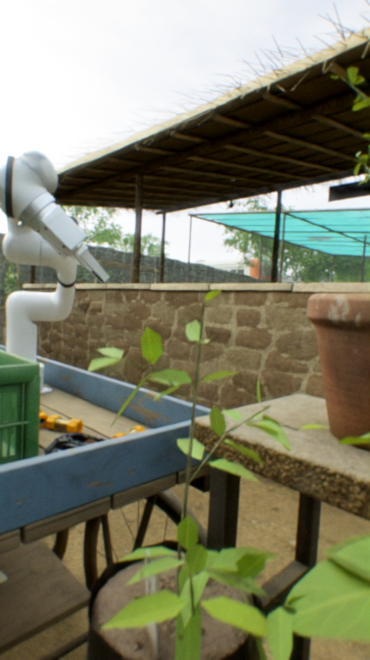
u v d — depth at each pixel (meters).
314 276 18.944
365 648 1.224
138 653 0.256
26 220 0.737
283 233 8.492
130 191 5.177
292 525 1.900
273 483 2.343
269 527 1.875
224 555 0.230
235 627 0.282
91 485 0.525
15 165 0.713
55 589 0.949
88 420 0.886
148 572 0.224
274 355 2.601
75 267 1.017
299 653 0.710
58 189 4.924
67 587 0.957
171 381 0.260
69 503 0.504
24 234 0.942
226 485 0.509
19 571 1.004
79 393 1.082
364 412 0.427
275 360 2.596
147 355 0.264
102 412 0.955
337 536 1.827
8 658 1.124
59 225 0.713
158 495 0.920
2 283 9.887
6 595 0.922
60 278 1.029
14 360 0.660
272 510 2.031
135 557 0.257
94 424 0.860
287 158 3.970
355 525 1.929
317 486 0.397
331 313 0.429
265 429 0.297
